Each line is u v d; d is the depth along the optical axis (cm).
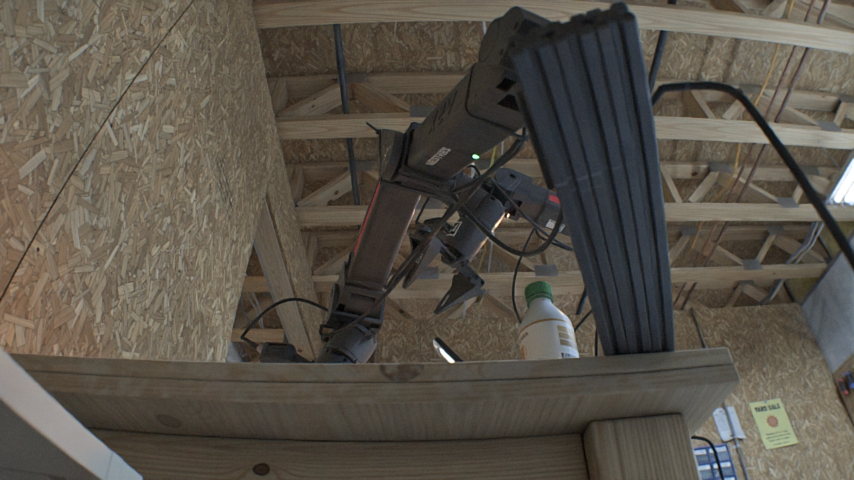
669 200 255.2
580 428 45.1
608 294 36.9
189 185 124.6
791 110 220.6
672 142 260.6
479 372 41.9
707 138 214.9
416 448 44.8
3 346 59.6
